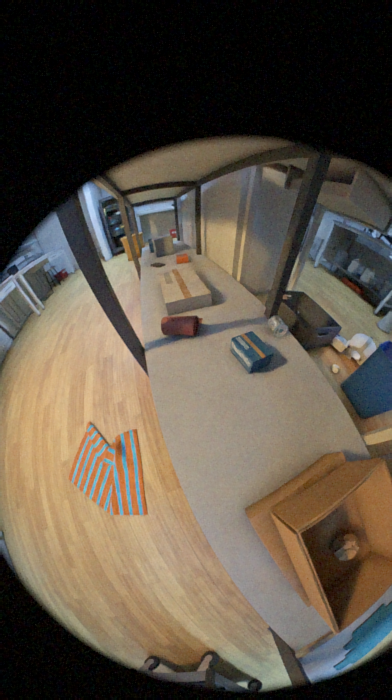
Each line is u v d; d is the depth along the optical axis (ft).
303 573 0.471
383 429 1.202
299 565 0.498
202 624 0.801
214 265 2.418
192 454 1.059
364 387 1.870
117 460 1.398
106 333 2.193
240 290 1.993
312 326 2.816
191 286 1.594
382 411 1.719
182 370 1.304
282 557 0.672
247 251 1.831
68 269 4.089
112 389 1.803
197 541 1.309
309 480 0.871
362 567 0.575
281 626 0.537
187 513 1.417
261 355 1.249
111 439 1.562
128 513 1.277
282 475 1.084
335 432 1.277
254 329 1.630
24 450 1.075
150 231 5.664
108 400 1.736
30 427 1.252
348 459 1.195
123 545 1.112
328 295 3.997
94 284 0.534
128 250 3.603
